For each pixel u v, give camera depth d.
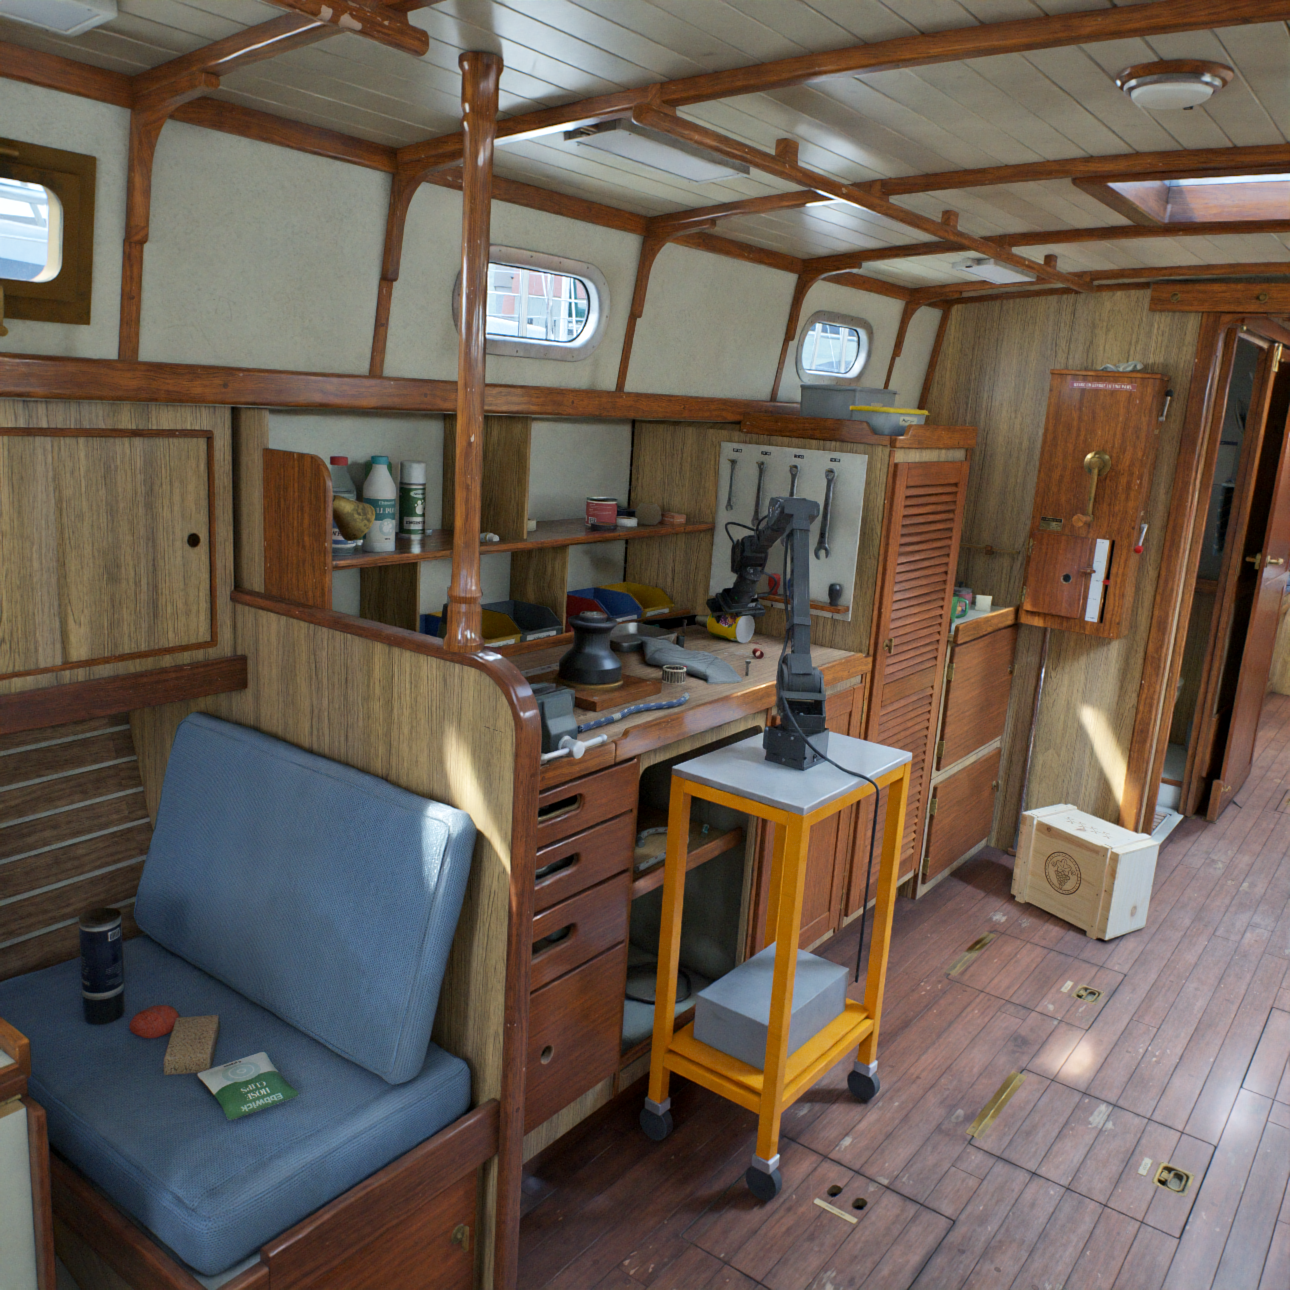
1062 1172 2.296
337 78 1.549
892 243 2.823
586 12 1.307
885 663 2.949
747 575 2.818
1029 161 1.960
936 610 3.187
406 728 1.734
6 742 2.050
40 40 1.393
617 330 2.518
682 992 2.639
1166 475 3.488
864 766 2.223
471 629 1.621
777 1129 2.136
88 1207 1.485
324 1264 1.471
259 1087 1.579
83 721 2.168
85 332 1.599
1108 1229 2.143
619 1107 2.402
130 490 1.789
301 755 1.822
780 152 1.855
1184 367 3.417
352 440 2.443
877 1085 2.473
